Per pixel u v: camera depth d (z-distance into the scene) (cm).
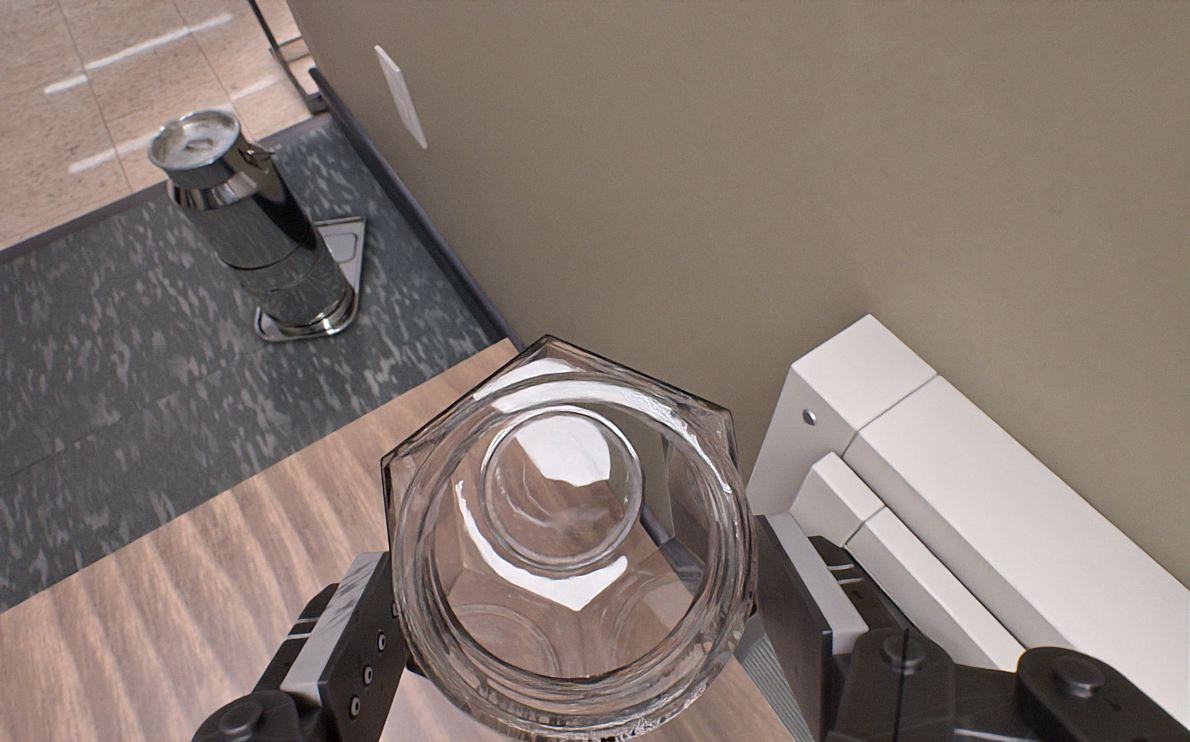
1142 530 21.9
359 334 127.6
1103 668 7.9
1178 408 18.7
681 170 35.4
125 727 22.4
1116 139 16.5
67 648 23.9
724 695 21.7
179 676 23.1
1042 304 20.7
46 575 106.0
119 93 175.7
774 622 11.6
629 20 32.3
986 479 23.9
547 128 48.8
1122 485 21.7
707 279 39.4
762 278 34.1
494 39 48.7
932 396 25.8
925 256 23.8
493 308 110.3
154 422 120.0
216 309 133.4
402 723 21.9
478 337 125.4
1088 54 16.1
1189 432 18.8
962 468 24.2
